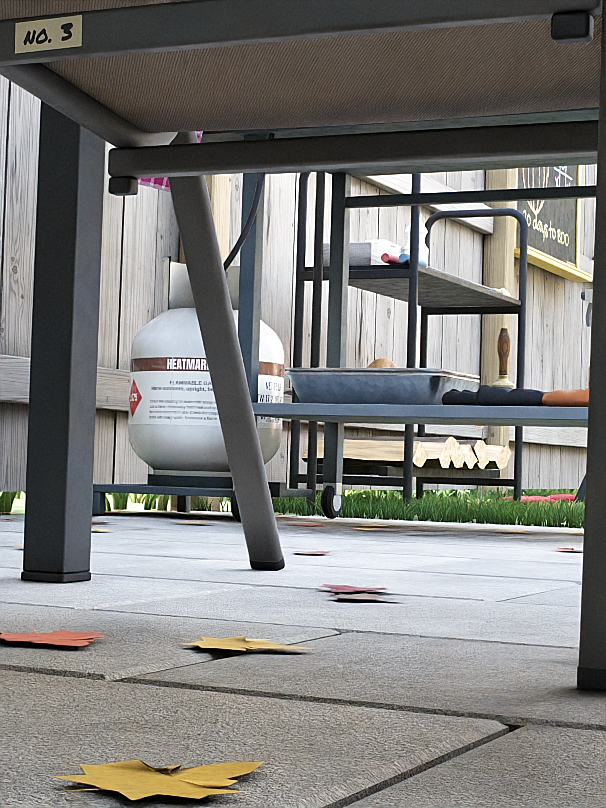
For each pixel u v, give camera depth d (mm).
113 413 3469
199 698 765
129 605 1234
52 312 1437
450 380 2946
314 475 3654
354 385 2949
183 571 1624
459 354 5476
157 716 708
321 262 3675
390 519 3501
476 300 4467
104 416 3436
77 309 1434
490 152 1193
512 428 5897
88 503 1454
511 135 1187
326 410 2863
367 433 4752
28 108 3167
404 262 3816
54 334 1435
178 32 973
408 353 3790
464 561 1945
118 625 1077
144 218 3575
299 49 1117
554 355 6520
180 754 617
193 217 1518
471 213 4652
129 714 711
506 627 1154
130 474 3534
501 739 676
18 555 1804
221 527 2732
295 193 4290
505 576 1701
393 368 2904
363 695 791
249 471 1631
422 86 1170
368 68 1143
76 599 1271
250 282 2941
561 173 6401
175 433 3065
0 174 3089
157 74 1194
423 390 2896
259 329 2960
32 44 1015
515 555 2126
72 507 1431
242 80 1190
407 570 1748
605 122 859
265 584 1484
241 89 1209
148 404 3100
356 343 4669
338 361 3296
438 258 5284
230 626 1094
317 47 1111
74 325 1430
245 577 1569
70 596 1296
